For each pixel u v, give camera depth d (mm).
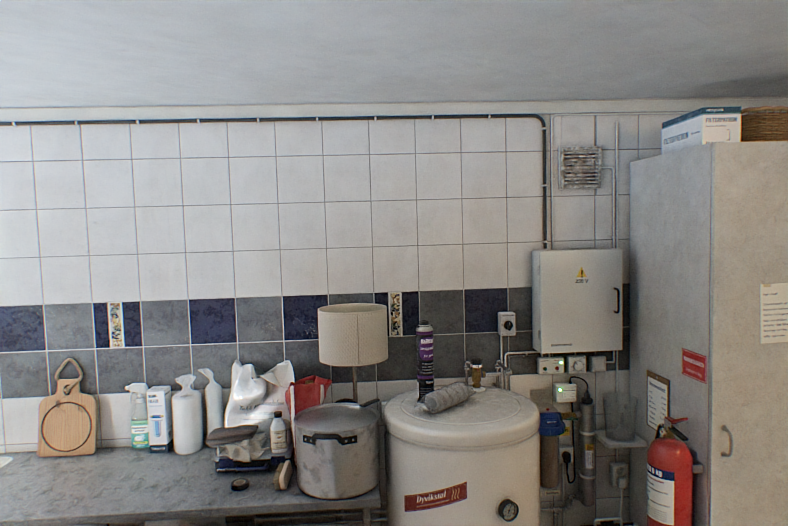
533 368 2528
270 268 2418
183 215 2380
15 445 2396
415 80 2028
